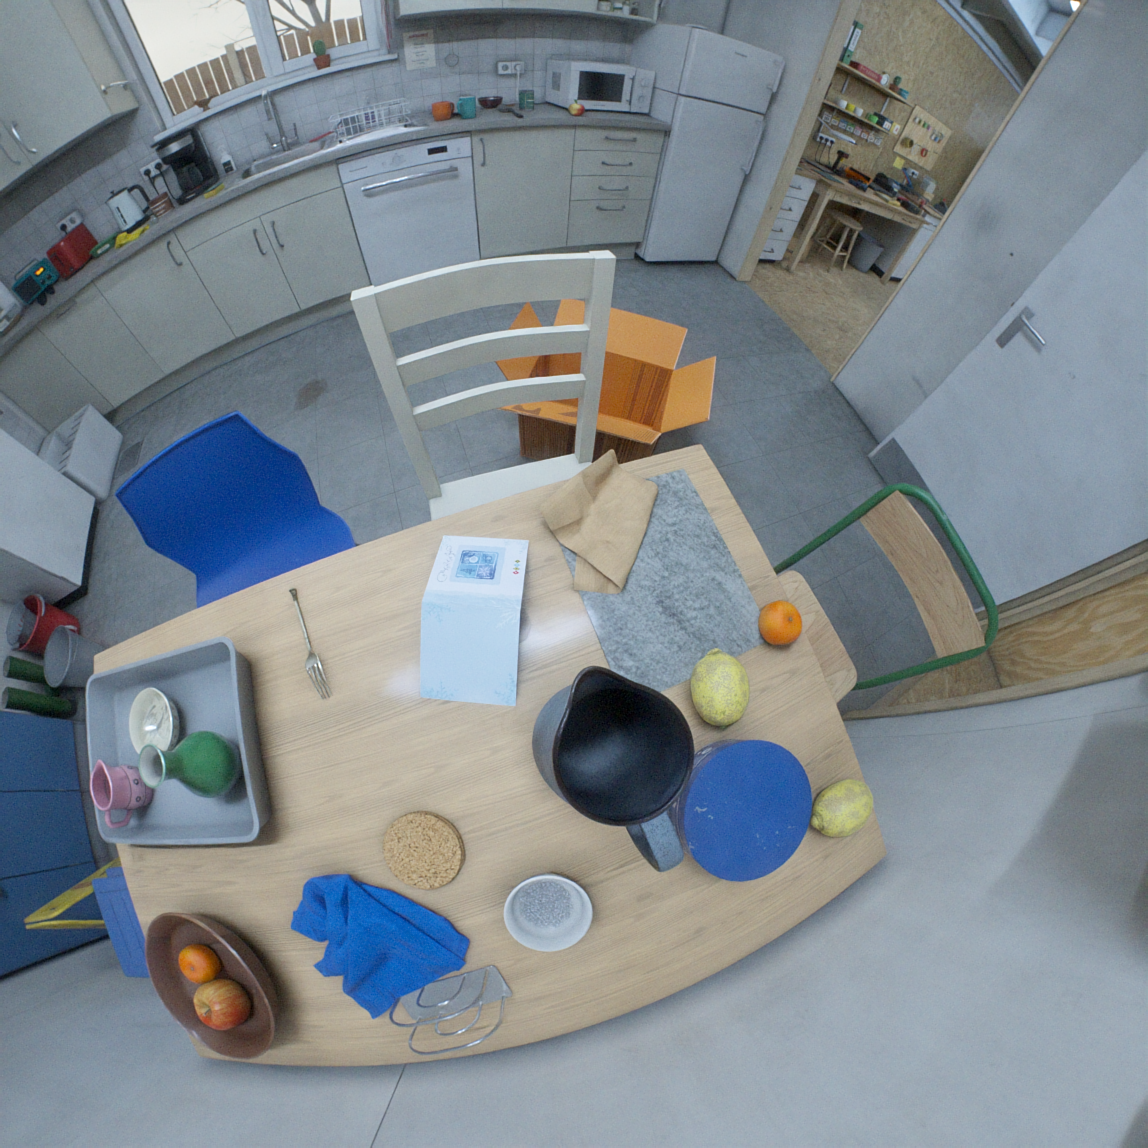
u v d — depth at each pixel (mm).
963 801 420
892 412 1551
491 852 419
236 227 1061
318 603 514
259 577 812
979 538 1193
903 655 1305
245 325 1513
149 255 902
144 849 343
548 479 938
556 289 561
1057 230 460
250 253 1207
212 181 934
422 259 1661
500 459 1490
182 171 780
